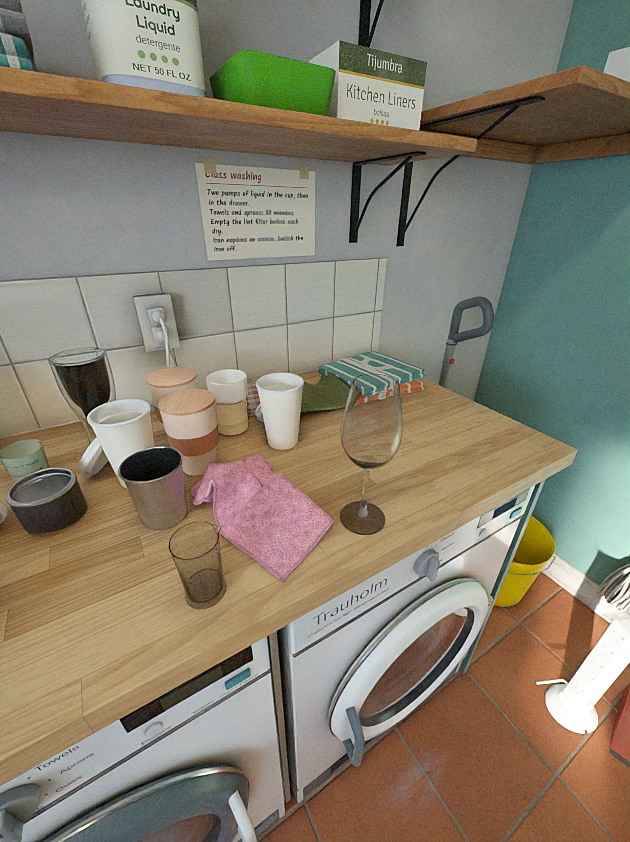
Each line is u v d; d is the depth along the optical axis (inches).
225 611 16.67
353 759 27.05
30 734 12.69
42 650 15.13
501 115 31.41
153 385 25.74
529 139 41.08
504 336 56.07
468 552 29.60
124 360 31.55
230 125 20.62
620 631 35.19
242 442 29.03
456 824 35.07
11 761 12.36
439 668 36.19
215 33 25.71
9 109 17.76
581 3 39.08
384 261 41.08
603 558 51.67
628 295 41.87
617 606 48.05
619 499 48.00
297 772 31.37
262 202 32.02
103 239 27.47
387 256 41.42
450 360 45.38
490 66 37.80
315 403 33.10
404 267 43.36
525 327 52.95
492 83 38.78
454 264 47.37
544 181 46.24
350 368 38.16
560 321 48.73
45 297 26.90
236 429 29.61
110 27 18.53
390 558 20.16
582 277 45.31
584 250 44.42
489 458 27.34
